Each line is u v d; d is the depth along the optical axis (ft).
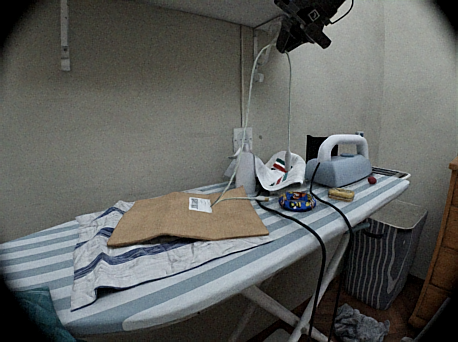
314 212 1.558
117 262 1.037
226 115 2.418
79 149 1.688
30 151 1.491
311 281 4.046
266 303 1.702
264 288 2.437
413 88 4.070
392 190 1.921
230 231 1.293
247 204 1.684
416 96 4.049
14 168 1.440
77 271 0.953
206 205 1.670
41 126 1.511
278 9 1.955
